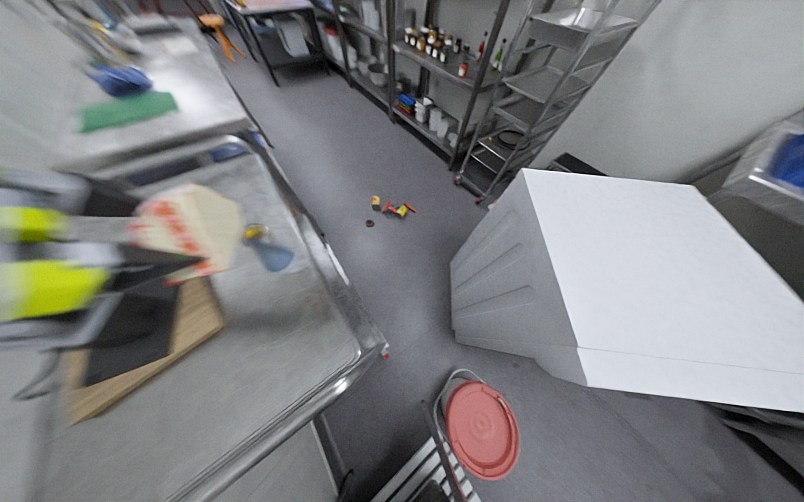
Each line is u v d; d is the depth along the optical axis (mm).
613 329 360
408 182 1774
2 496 238
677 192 560
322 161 1881
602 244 457
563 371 364
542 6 1104
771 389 320
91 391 277
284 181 922
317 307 364
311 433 803
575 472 860
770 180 557
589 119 1217
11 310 96
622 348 344
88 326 254
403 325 1148
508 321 569
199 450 263
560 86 854
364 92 2652
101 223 441
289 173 1778
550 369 394
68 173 511
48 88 608
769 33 704
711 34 788
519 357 1084
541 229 474
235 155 1402
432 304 1217
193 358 316
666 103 959
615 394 1012
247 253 416
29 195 130
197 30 1061
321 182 1734
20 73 555
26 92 540
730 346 351
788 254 897
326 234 1454
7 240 106
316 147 1990
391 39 1615
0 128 442
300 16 3053
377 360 1052
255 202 489
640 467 875
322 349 330
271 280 388
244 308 359
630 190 557
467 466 673
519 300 533
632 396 1010
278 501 533
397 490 814
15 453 260
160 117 617
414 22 1733
